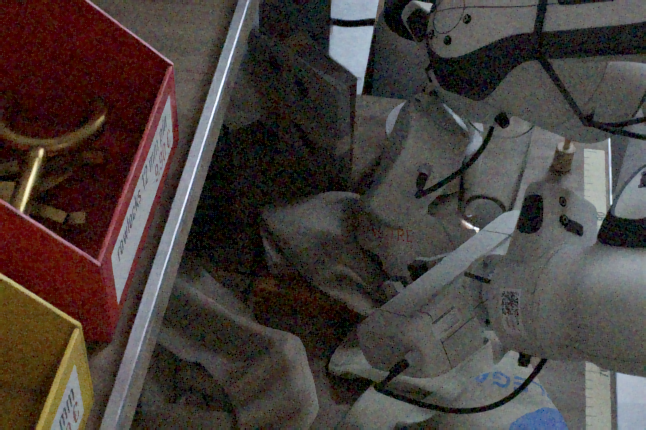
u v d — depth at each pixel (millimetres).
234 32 842
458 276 996
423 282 1006
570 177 1297
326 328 1148
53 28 723
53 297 642
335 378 1108
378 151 1318
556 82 850
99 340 663
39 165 695
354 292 1131
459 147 1035
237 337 1093
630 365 842
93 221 720
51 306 585
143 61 731
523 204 941
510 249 931
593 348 857
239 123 1344
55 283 633
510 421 1047
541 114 906
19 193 676
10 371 627
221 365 1078
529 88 878
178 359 1112
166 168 748
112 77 744
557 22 808
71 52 734
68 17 715
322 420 1076
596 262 869
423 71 1495
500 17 843
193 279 1171
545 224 919
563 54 809
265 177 1286
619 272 847
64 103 765
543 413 1061
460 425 1022
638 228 862
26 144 705
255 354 1084
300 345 1104
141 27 856
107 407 625
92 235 713
